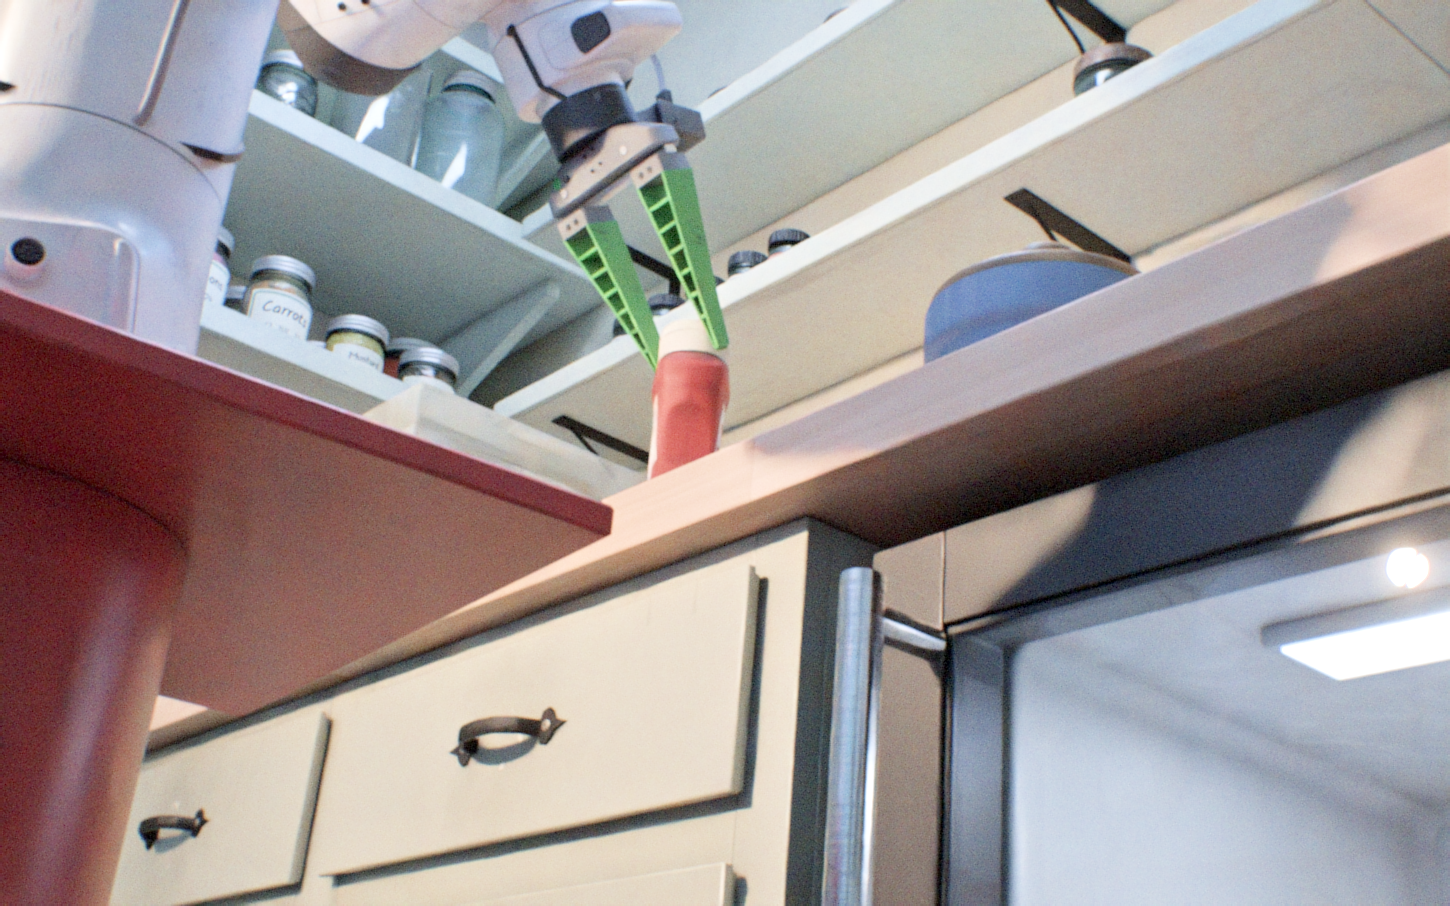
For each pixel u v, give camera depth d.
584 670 1.006
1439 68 1.301
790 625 0.895
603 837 0.958
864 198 1.920
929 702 0.826
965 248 1.581
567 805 0.972
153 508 0.611
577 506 0.592
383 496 0.583
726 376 1.130
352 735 1.204
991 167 1.468
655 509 0.975
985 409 0.792
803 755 0.864
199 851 1.334
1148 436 0.799
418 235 2.178
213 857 1.311
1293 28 1.274
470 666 1.110
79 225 0.628
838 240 1.604
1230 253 0.710
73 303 0.617
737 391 1.881
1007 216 1.528
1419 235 0.642
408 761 1.130
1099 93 1.394
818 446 0.879
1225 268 0.709
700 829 0.895
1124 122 1.393
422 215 2.134
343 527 0.612
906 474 0.860
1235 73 1.326
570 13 1.146
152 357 0.517
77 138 0.653
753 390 1.875
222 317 1.871
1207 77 1.333
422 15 1.099
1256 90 1.342
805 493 0.892
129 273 0.626
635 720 0.950
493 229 2.158
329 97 2.401
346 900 1.157
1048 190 1.487
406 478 0.567
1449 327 0.689
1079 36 1.693
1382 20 1.258
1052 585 0.791
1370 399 0.693
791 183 1.965
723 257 2.105
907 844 0.805
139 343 0.516
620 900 0.905
